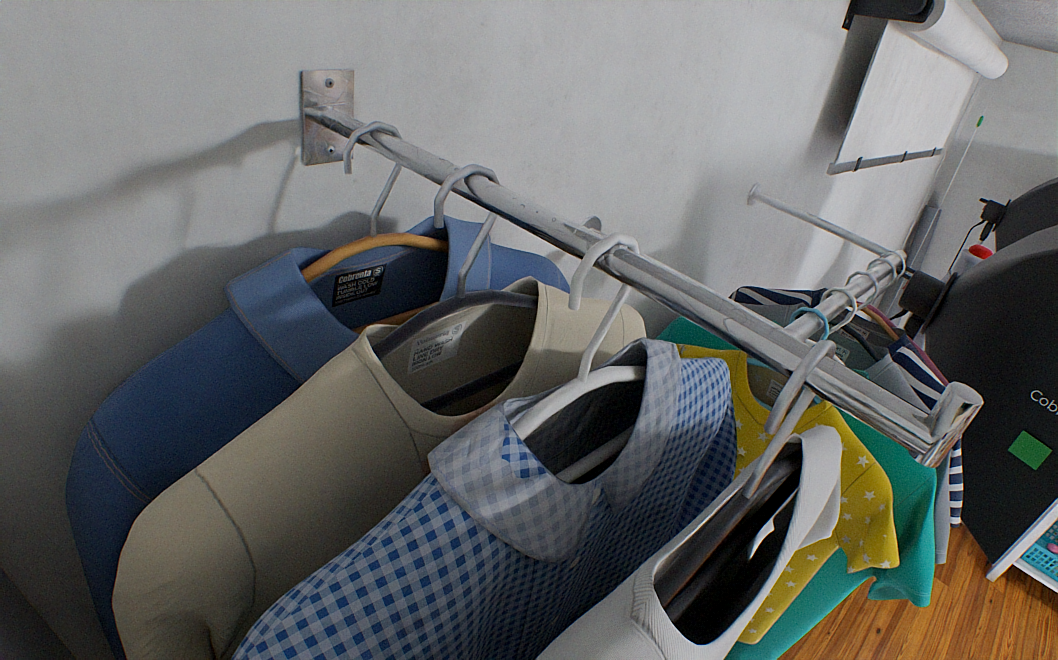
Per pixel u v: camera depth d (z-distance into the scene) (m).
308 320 0.402
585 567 0.430
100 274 0.361
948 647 2.138
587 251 0.269
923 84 1.376
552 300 0.444
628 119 0.698
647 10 0.615
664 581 0.244
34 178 0.304
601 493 0.361
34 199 0.310
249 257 0.443
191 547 0.292
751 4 0.751
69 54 0.287
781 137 1.049
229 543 0.304
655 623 0.228
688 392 0.420
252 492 0.307
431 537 0.273
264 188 0.422
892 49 1.068
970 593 2.391
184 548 0.290
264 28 0.357
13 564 0.408
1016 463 0.953
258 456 0.309
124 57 0.307
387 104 0.460
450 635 0.300
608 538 0.441
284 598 0.256
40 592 0.437
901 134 1.447
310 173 0.444
